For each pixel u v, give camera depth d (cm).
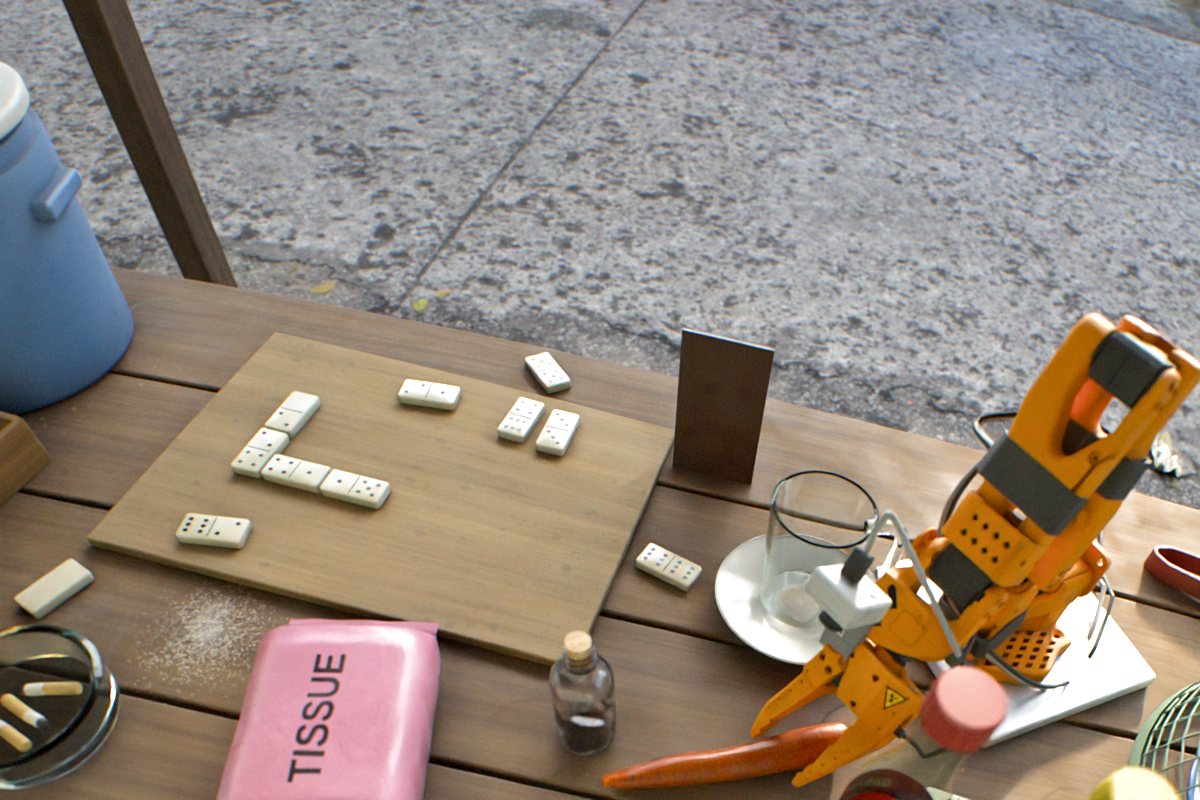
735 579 58.3
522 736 51.2
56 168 51.9
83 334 57.8
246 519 54.2
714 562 60.5
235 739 42.9
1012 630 52.0
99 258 58.2
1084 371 38.1
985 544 42.2
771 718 50.8
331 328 67.6
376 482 57.4
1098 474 38.7
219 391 60.9
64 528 53.9
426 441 61.2
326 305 69.0
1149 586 66.4
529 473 61.0
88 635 50.2
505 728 51.3
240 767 41.4
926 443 71.0
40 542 53.0
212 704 49.2
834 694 56.3
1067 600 55.6
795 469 66.8
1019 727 55.5
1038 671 56.1
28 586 51.2
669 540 60.9
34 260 51.7
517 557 56.9
